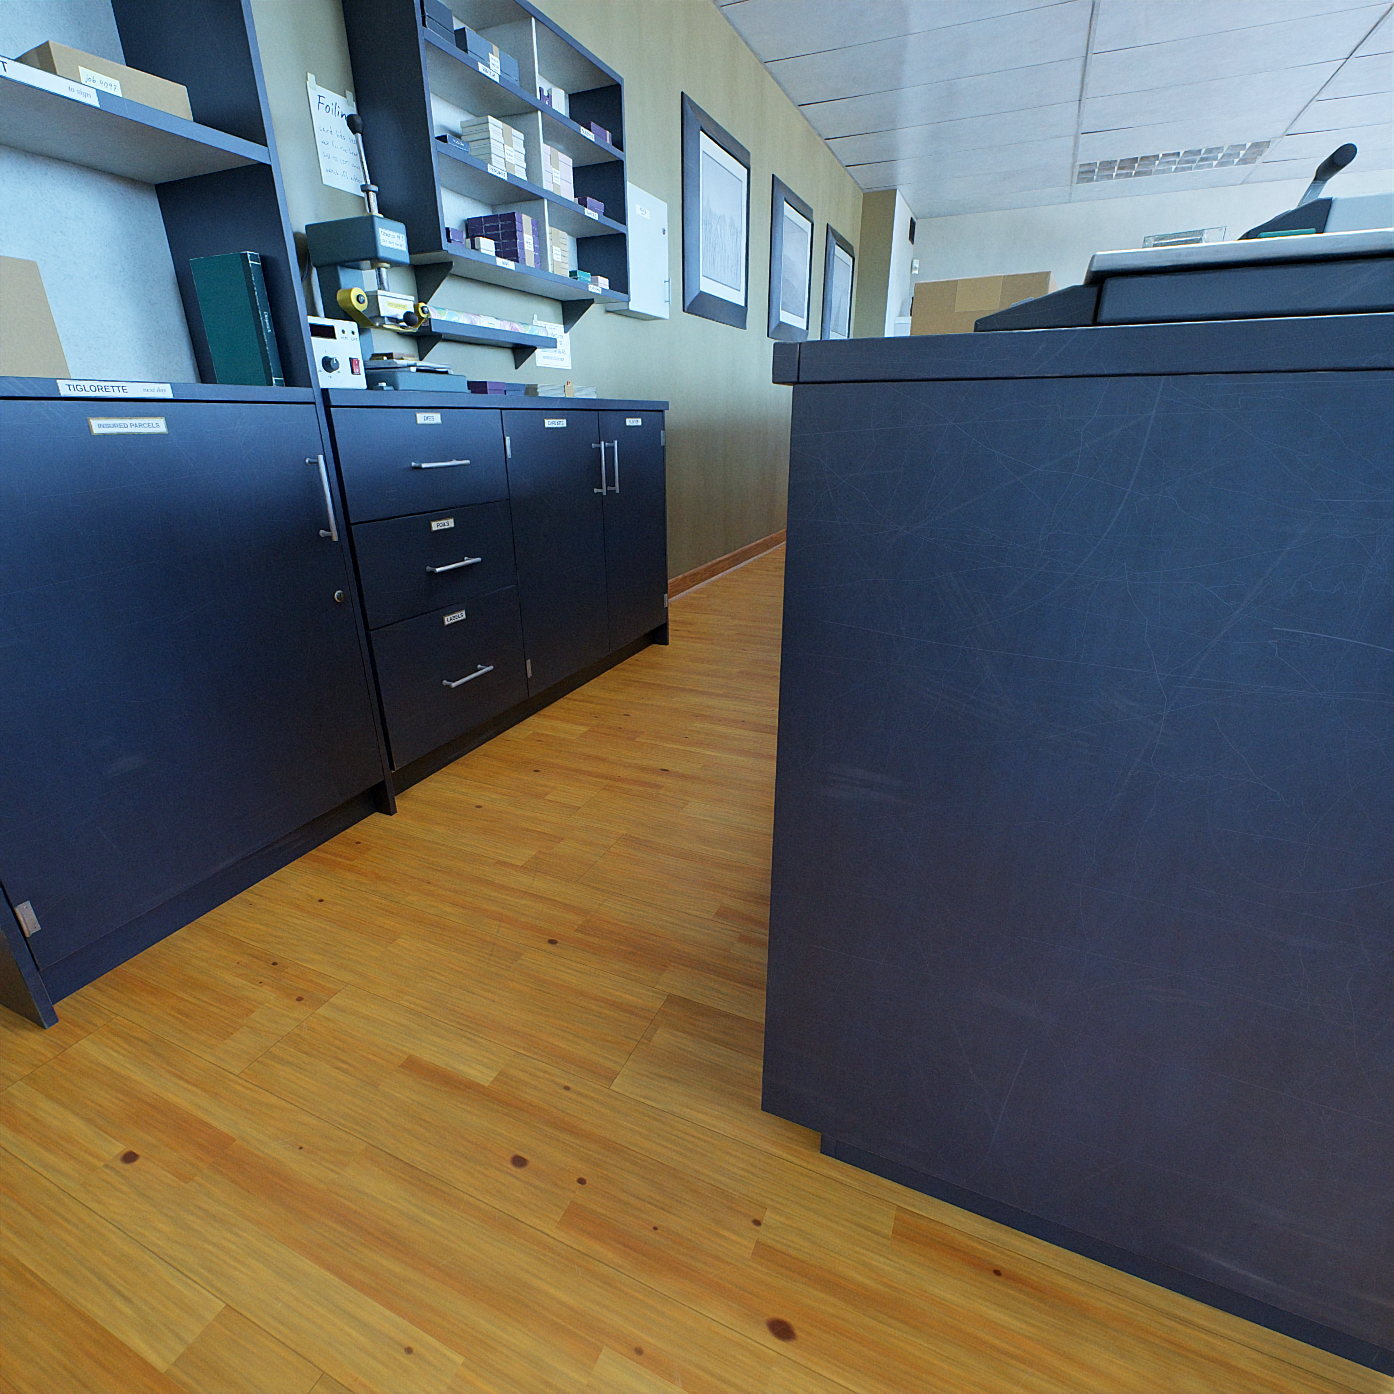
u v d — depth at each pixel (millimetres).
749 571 4256
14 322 973
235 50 1145
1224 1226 668
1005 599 559
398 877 1434
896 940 707
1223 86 3926
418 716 1684
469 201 2008
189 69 1191
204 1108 955
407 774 1767
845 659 629
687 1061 1021
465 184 1895
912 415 541
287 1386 680
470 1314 734
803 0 3090
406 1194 848
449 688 1766
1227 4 3139
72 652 1037
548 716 2204
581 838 1563
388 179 1696
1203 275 496
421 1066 1015
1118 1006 636
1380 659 477
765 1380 682
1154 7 3160
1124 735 557
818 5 3128
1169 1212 686
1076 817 594
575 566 2192
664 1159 886
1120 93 4010
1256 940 570
